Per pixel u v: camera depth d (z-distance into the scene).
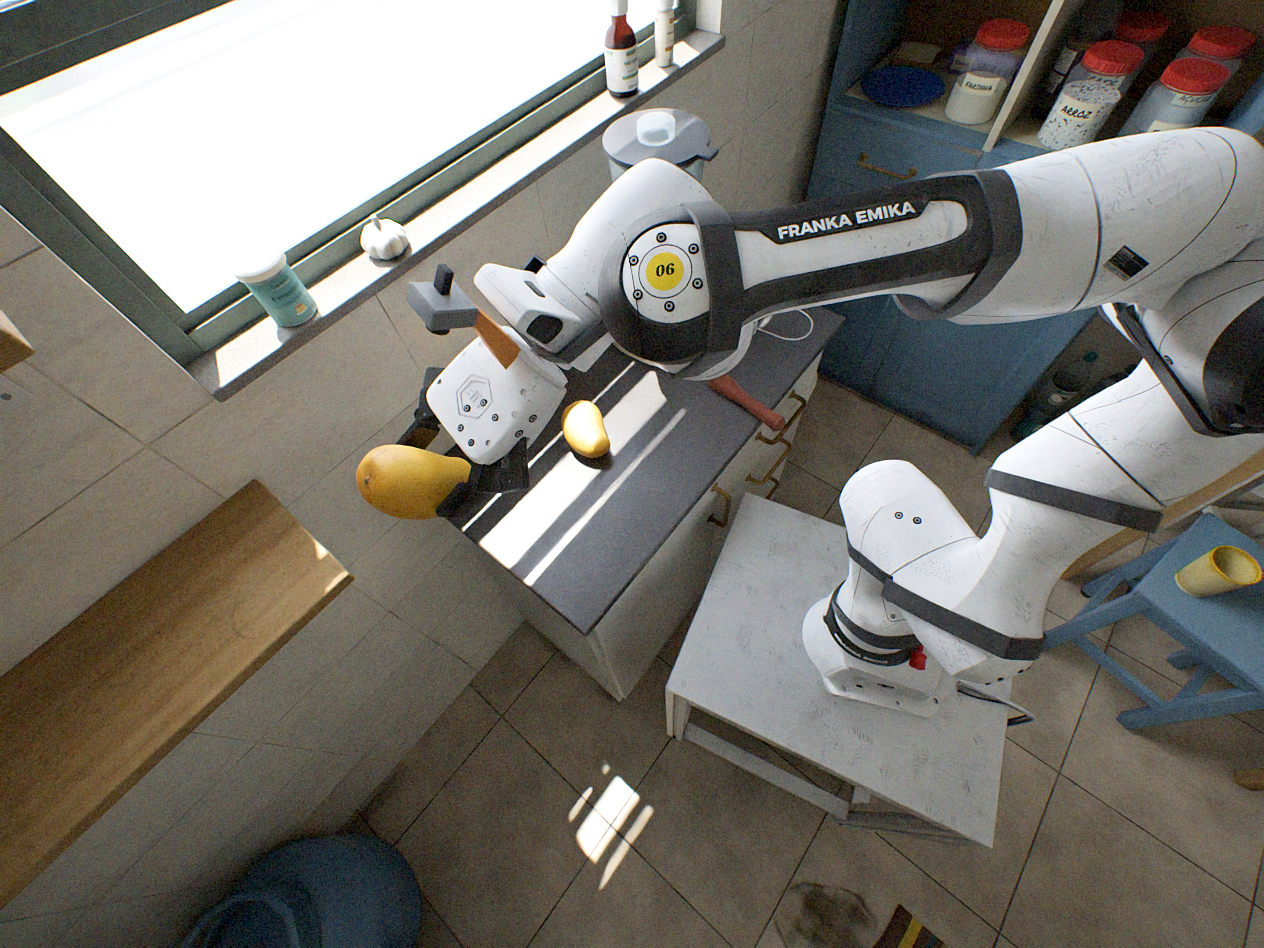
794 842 1.334
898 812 0.977
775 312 0.354
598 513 0.886
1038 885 1.259
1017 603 0.515
